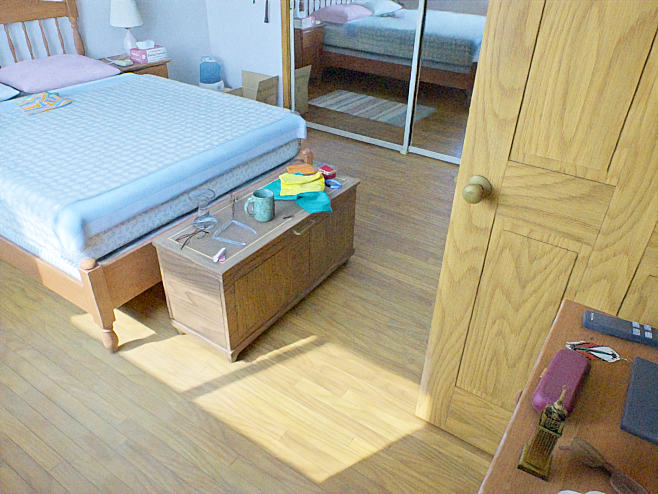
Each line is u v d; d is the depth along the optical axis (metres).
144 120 2.520
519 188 1.231
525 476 0.778
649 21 0.946
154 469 1.634
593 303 1.257
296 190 2.245
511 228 1.295
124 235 1.967
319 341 2.152
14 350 2.058
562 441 0.833
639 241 1.131
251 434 1.755
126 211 1.920
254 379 1.965
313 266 2.301
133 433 1.745
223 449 1.702
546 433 0.738
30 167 2.026
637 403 0.887
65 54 3.248
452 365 1.618
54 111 2.611
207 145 2.279
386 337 2.185
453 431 1.754
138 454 1.678
